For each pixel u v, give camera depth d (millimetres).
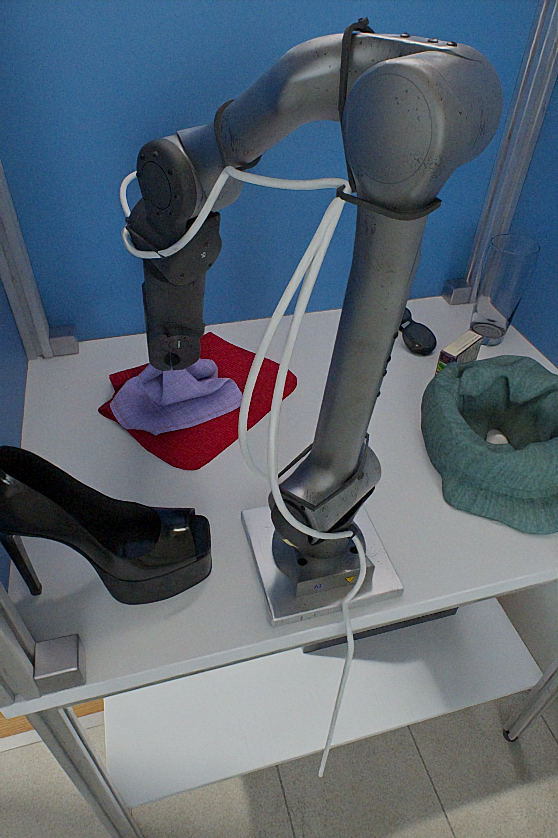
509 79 865
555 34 809
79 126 753
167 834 1078
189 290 577
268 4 720
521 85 862
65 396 854
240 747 988
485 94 305
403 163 304
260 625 587
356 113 308
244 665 1096
